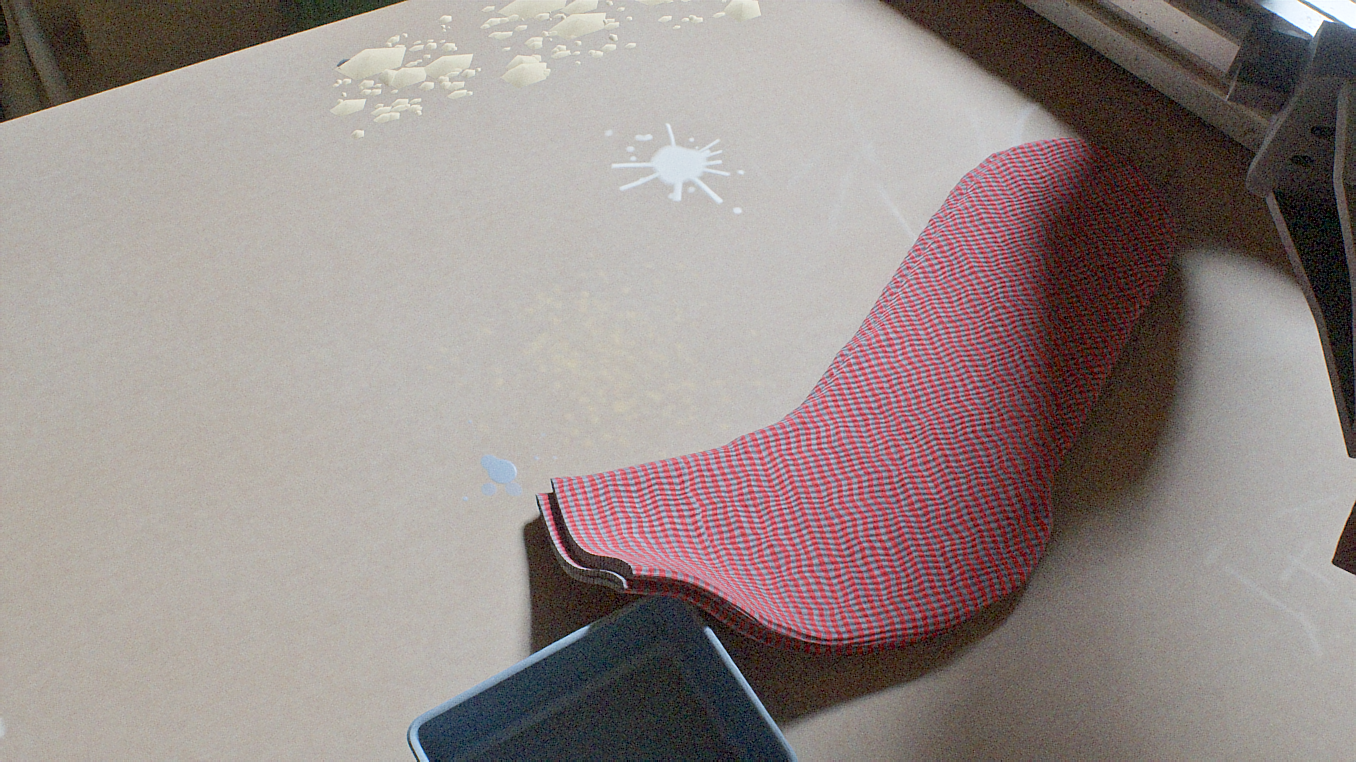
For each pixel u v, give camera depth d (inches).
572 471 17.10
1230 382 18.04
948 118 20.93
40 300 18.62
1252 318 18.68
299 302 18.65
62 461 17.09
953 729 15.17
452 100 21.03
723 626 15.88
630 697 15.22
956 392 17.45
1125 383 18.01
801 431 17.06
